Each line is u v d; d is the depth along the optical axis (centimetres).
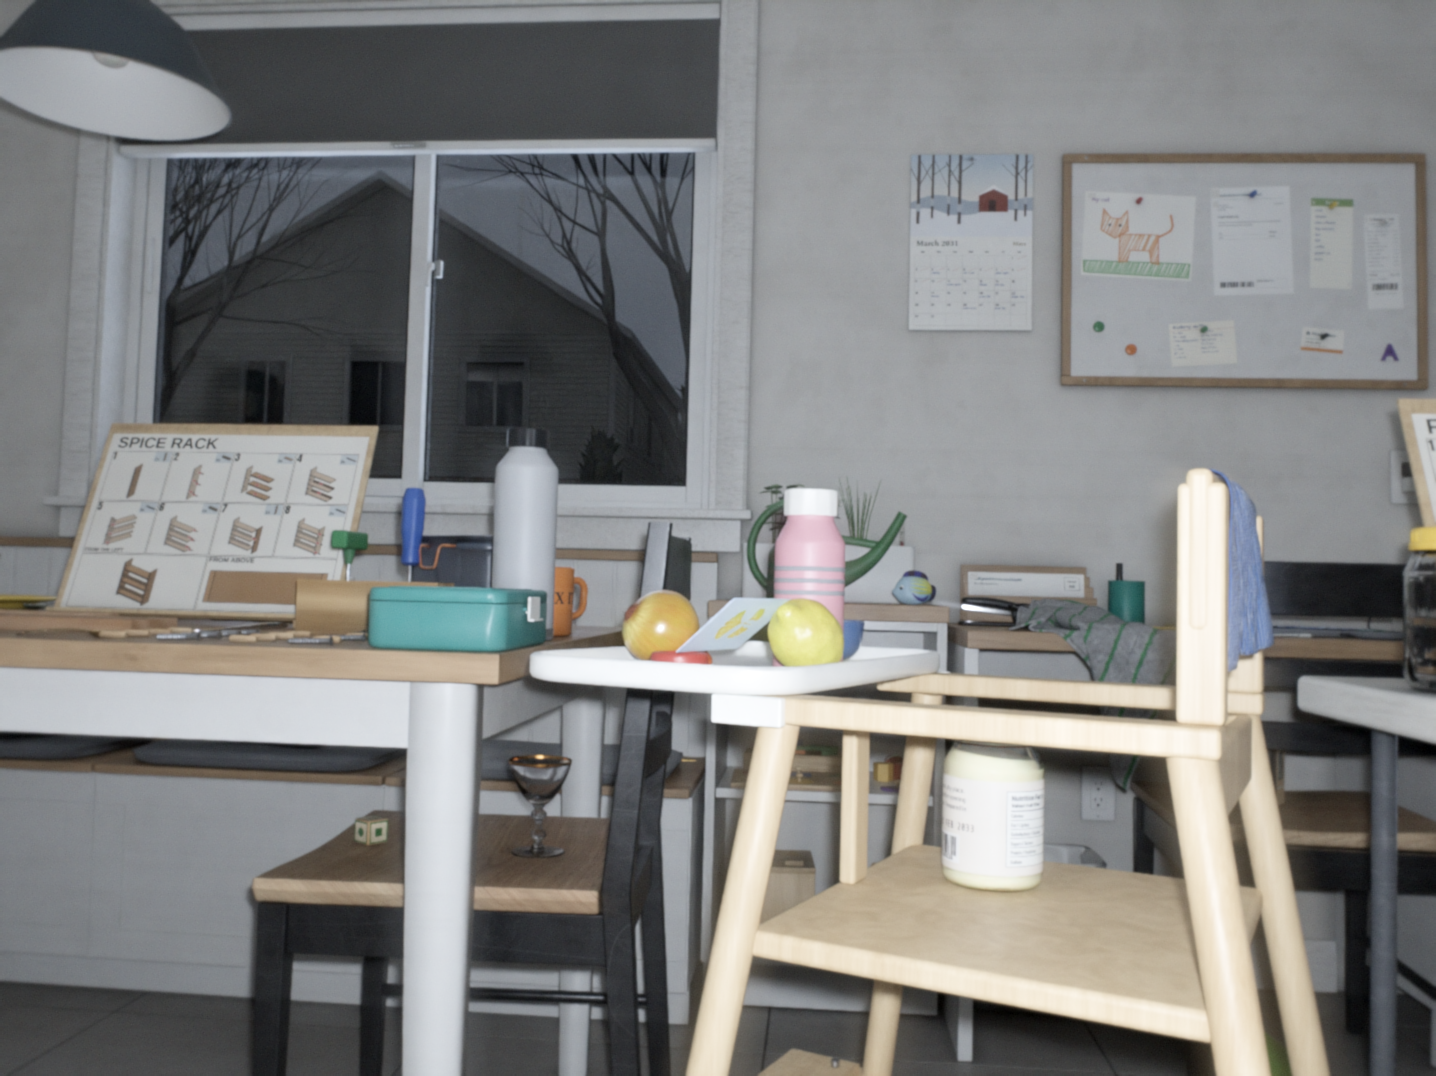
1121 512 255.4
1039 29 262.5
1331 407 252.7
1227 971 72.0
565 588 161.6
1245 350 254.2
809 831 255.9
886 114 264.5
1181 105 258.9
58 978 230.3
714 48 271.2
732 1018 88.2
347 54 278.7
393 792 222.0
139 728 125.9
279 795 223.8
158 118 187.8
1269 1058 192.1
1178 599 77.5
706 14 270.4
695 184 282.3
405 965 121.4
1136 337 256.4
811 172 265.3
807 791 227.1
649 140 270.4
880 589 242.8
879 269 262.8
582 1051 194.1
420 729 122.2
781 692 89.9
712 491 263.5
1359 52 256.2
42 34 156.9
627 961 138.1
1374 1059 122.7
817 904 97.5
